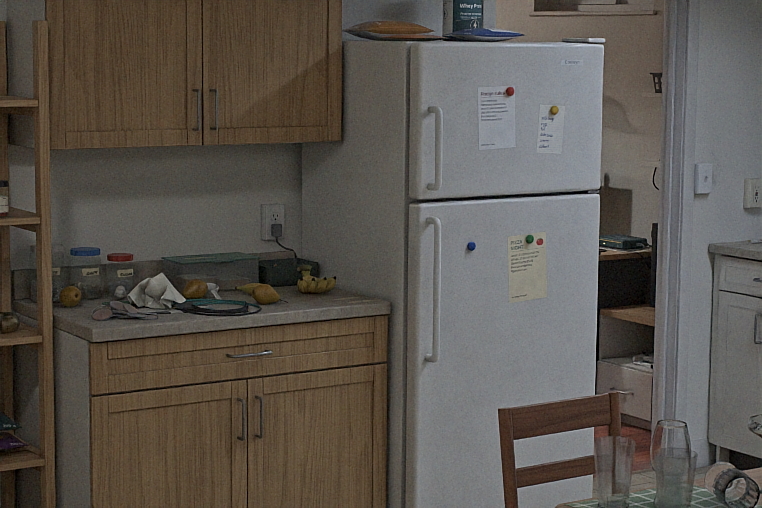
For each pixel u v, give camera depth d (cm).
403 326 515.0
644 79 789.3
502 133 516.9
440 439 517.5
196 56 502.9
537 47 520.5
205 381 485.4
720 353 668.3
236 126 513.5
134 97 494.3
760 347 649.6
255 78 515.2
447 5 563.6
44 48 470.7
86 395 469.0
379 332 516.0
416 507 515.8
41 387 484.0
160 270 537.7
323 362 506.3
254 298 507.0
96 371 466.6
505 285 524.3
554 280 534.7
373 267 526.5
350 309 507.5
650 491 365.7
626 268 770.3
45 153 474.4
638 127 795.0
